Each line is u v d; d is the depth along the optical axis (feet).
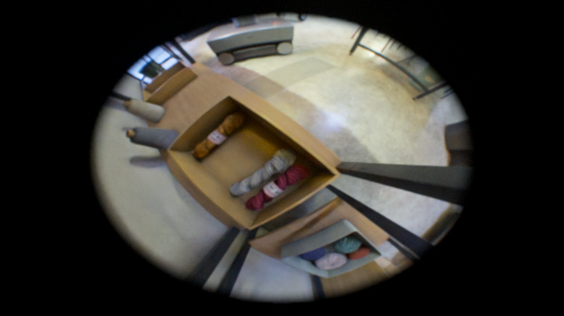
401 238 0.250
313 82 1.743
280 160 0.890
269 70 1.790
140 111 0.825
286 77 1.769
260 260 0.935
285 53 1.724
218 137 0.955
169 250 0.430
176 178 1.156
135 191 0.613
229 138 1.098
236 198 1.031
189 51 1.992
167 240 0.504
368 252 0.779
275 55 1.796
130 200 0.507
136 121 1.102
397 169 0.388
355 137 1.697
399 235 0.271
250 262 0.825
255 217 0.934
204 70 1.181
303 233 1.007
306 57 1.759
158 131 0.868
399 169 0.377
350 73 1.707
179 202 1.004
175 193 1.061
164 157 1.173
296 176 0.885
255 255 0.988
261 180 0.953
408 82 1.612
